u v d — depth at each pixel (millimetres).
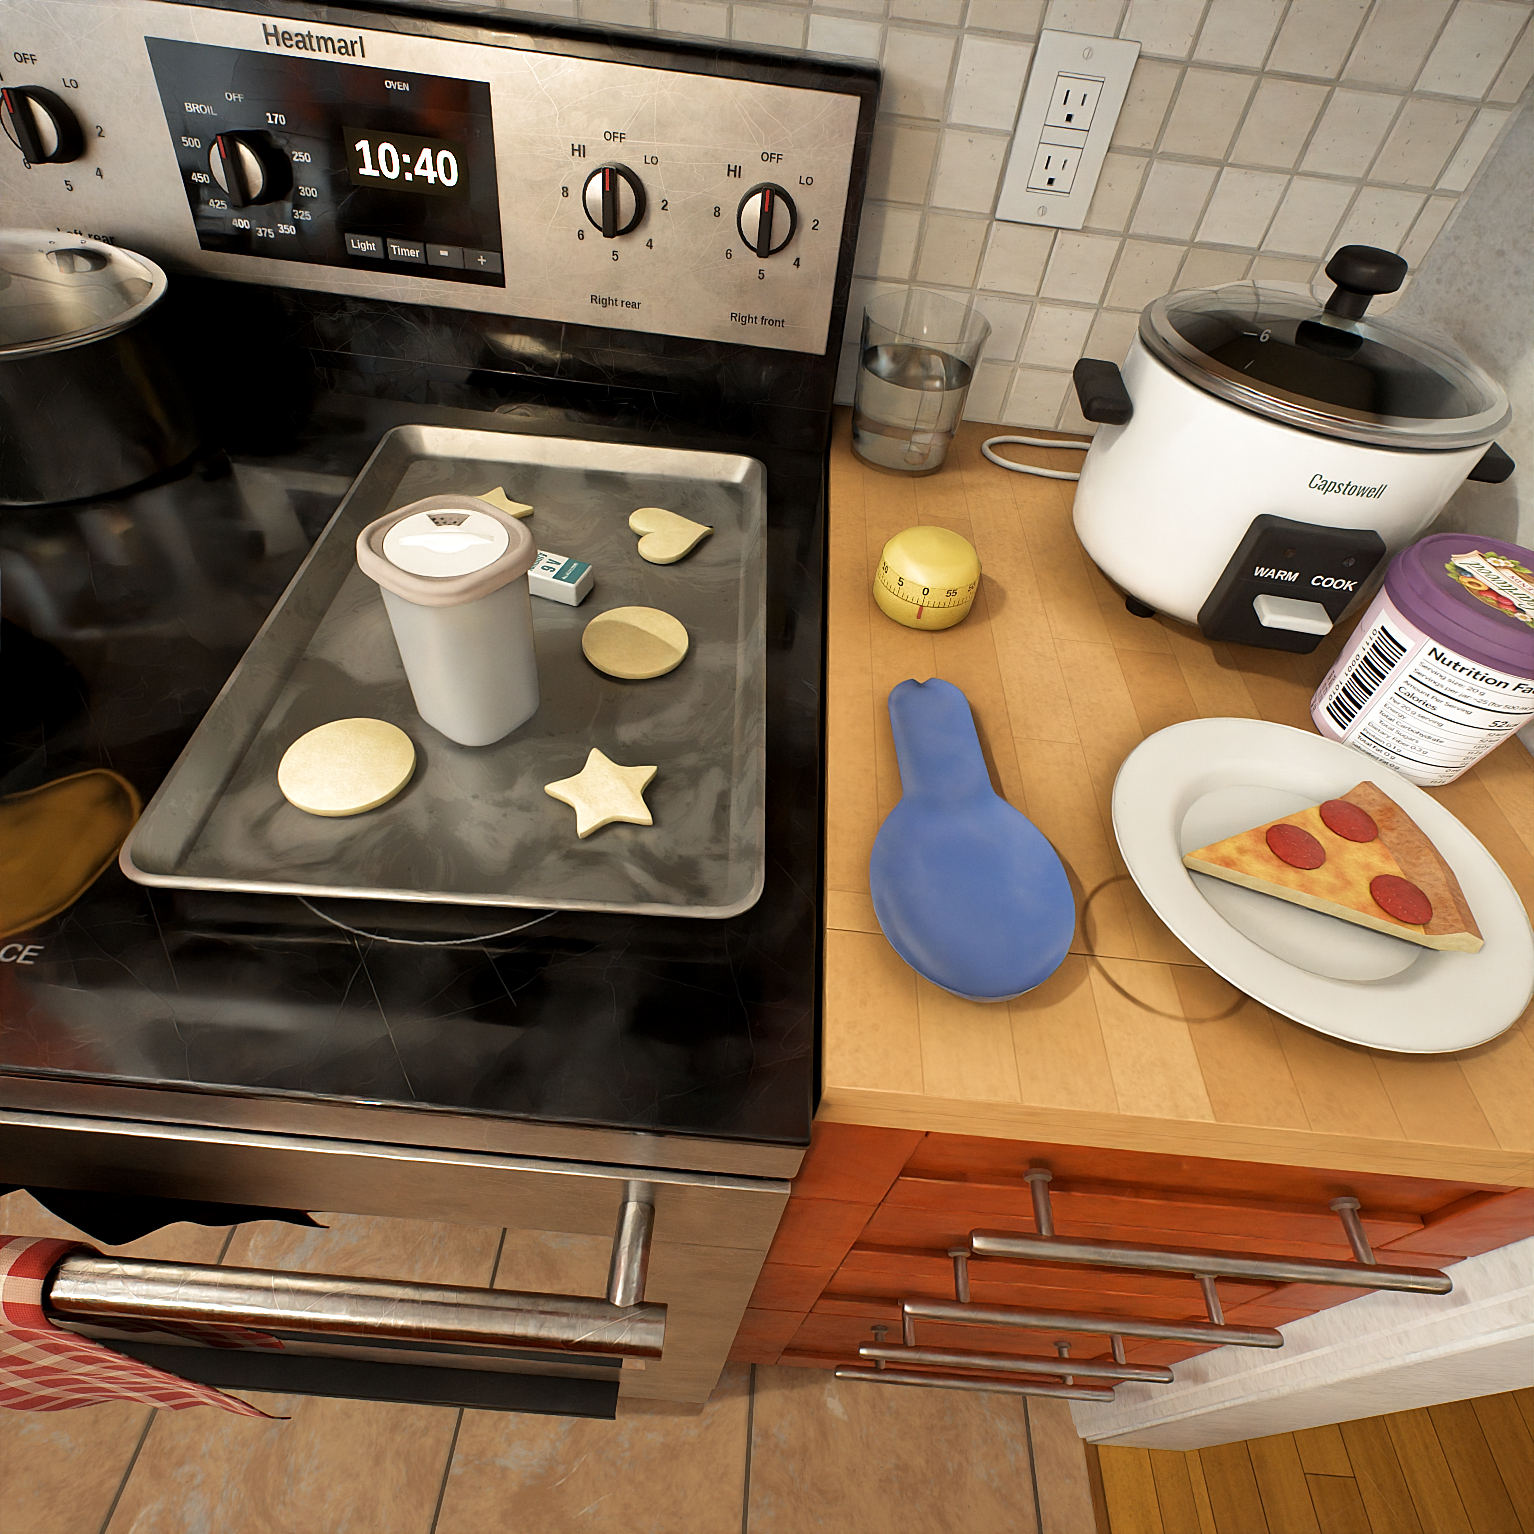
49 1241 376
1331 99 611
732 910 392
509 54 571
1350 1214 459
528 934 398
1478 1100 383
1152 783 475
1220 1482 1024
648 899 416
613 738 485
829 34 599
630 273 649
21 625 501
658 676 524
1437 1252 525
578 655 530
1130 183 653
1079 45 591
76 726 454
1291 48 591
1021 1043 380
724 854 438
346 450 665
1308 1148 379
